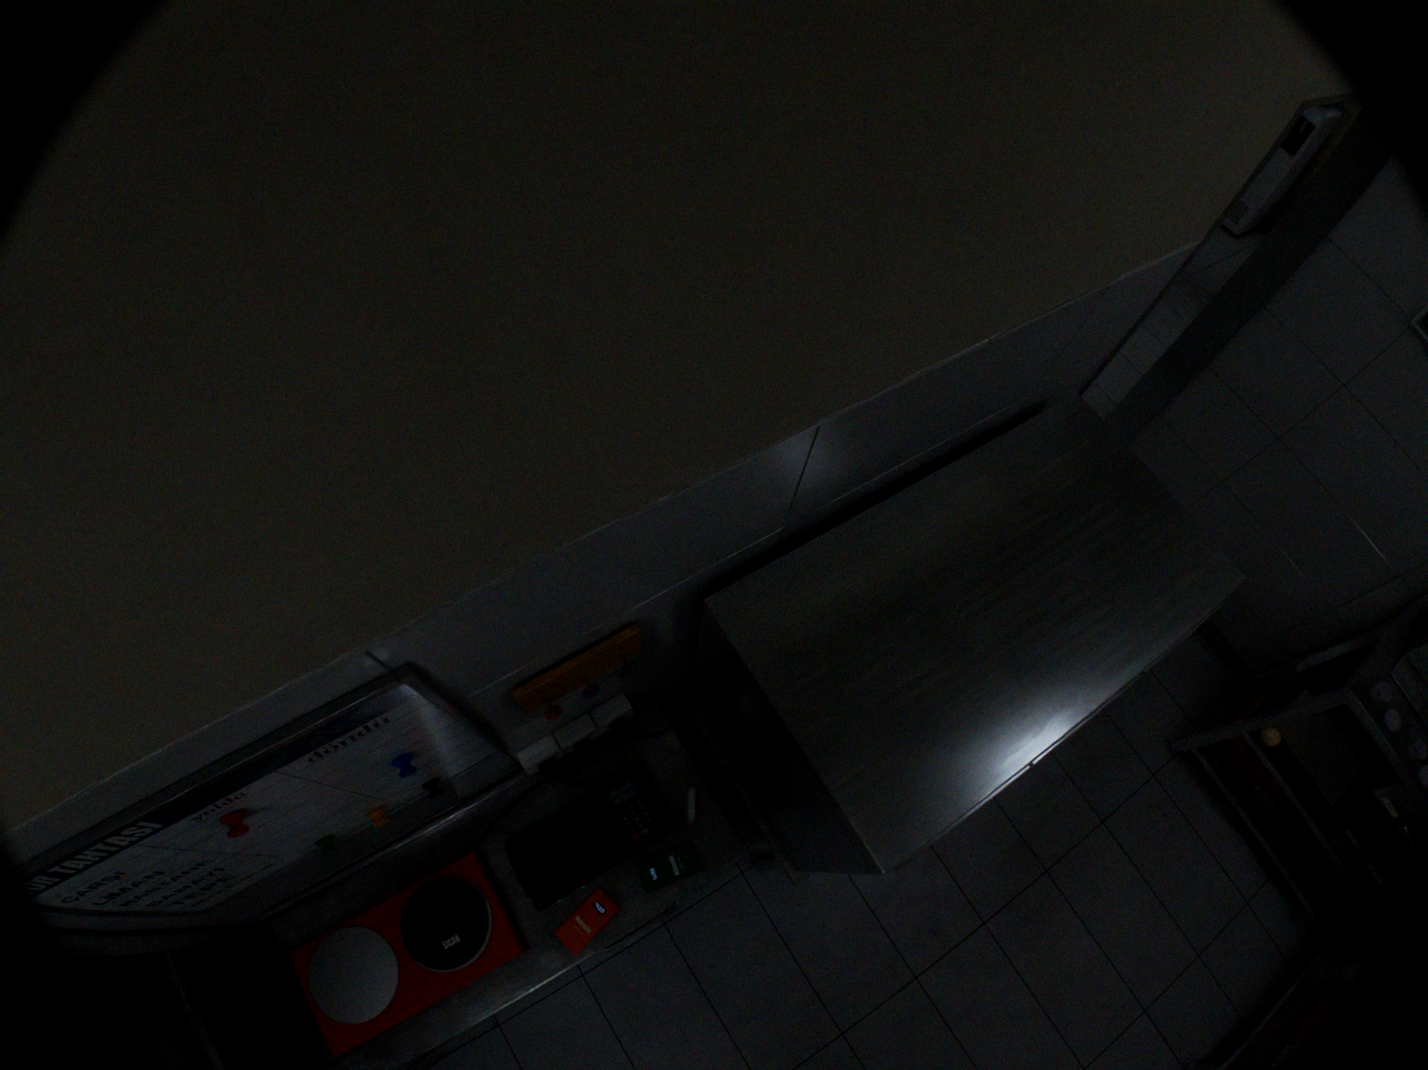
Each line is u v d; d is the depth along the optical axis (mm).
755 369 682
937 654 1089
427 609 714
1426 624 1845
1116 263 992
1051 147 634
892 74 452
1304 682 2258
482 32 295
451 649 825
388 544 584
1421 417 1670
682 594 1144
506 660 953
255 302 341
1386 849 1979
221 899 1095
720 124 415
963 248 708
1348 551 2052
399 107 303
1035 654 1100
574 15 311
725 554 1098
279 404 403
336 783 942
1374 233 1571
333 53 266
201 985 1226
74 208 248
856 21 399
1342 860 1974
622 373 571
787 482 986
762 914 2199
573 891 1430
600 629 1062
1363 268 1647
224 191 286
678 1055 1993
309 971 1289
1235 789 2348
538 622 905
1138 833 2385
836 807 986
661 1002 2060
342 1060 1262
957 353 938
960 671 1079
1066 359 1259
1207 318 2147
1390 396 1734
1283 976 2158
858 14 395
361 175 320
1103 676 1091
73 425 327
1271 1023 1913
